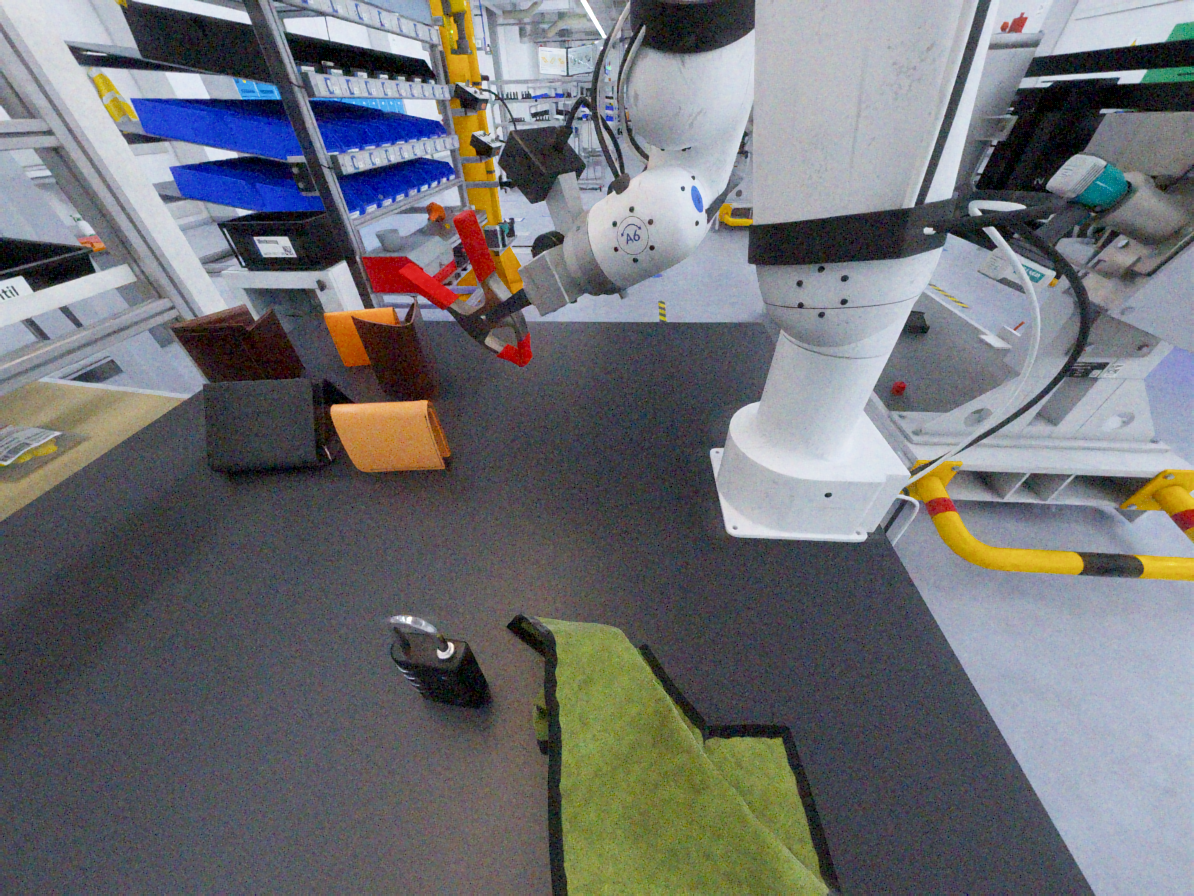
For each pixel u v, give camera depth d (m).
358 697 0.292
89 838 0.238
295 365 0.645
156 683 0.303
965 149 1.566
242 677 0.305
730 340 0.712
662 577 0.360
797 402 0.328
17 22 0.570
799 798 0.242
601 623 0.330
